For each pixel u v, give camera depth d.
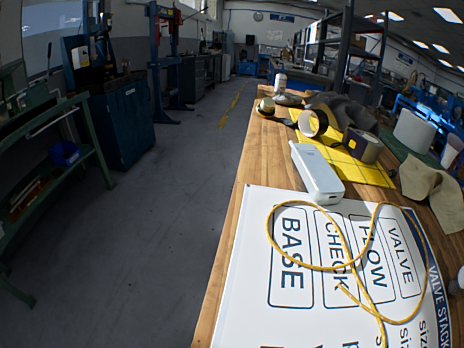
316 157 0.277
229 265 0.165
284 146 0.354
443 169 0.292
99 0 1.161
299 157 0.279
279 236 0.191
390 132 0.504
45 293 0.649
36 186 0.780
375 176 0.283
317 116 0.345
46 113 0.700
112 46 1.587
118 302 0.758
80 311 0.652
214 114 2.884
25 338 0.335
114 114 1.313
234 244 0.183
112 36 1.518
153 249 1.056
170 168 1.720
